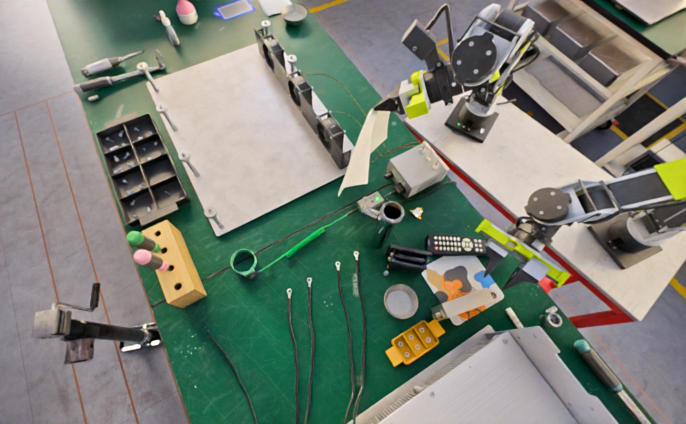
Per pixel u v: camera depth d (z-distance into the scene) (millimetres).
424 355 770
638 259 898
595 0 1451
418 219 920
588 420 581
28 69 2206
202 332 781
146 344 1489
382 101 607
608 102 1592
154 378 1439
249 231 893
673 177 565
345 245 882
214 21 1259
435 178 917
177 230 864
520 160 1047
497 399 625
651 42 1344
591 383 753
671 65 1661
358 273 844
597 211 568
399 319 804
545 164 1043
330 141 956
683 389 1467
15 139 1962
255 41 1216
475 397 626
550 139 1086
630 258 898
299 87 987
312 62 1176
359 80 1143
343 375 748
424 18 2527
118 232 1725
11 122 2015
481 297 748
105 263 1652
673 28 1380
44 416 1370
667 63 1690
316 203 934
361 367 756
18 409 1378
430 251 859
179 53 1180
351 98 1107
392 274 851
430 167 907
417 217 910
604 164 1751
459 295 830
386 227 738
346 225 907
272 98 1086
